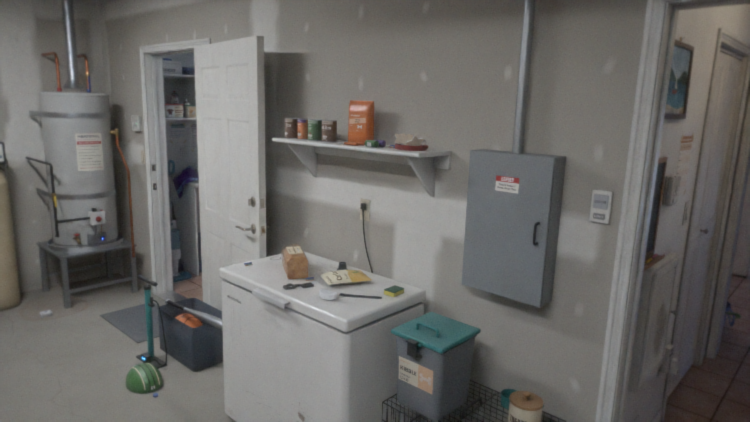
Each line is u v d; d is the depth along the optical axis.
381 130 2.624
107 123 4.396
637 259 1.920
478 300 2.357
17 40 4.308
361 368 2.202
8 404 2.946
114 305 4.379
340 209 2.899
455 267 2.420
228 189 3.325
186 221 5.192
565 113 1.988
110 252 5.002
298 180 3.114
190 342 3.315
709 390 3.311
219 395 3.088
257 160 2.965
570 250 2.040
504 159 2.066
